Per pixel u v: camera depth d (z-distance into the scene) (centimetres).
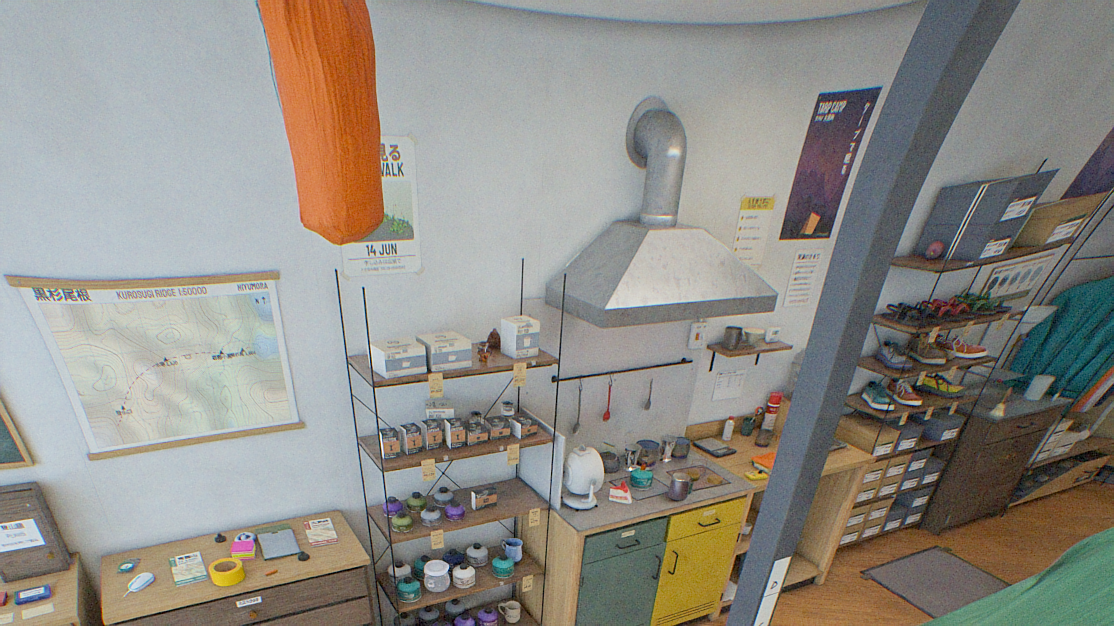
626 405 329.6
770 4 227.9
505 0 207.7
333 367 254.7
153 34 188.6
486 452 266.0
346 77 90.3
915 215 350.1
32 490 221.2
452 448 264.7
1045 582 236.5
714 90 263.4
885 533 462.6
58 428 223.1
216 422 245.6
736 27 256.2
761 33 262.0
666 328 315.0
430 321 262.1
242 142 204.1
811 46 274.6
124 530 252.1
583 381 309.8
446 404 268.8
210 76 195.1
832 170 309.7
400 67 212.3
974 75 81.6
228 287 222.9
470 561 319.7
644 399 332.8
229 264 219.6
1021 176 336.1
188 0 188.9
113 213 200.0
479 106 227.8
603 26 233.8
